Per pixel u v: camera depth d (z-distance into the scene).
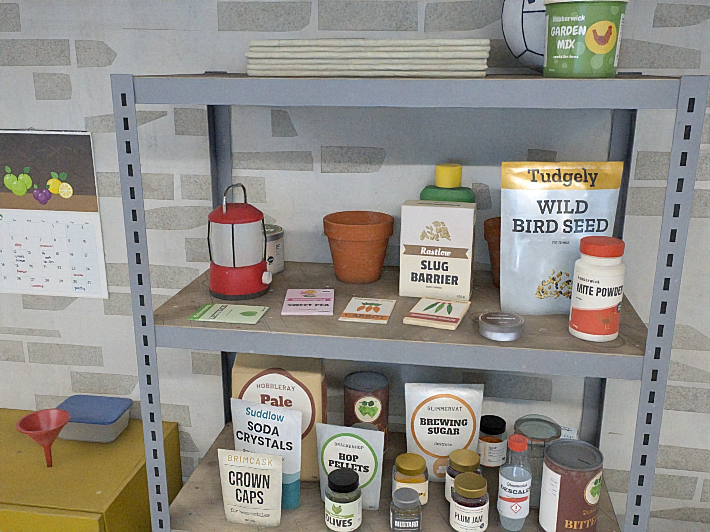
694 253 1.485
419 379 1.670
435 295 1.367
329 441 1.393
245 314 1.274
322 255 1.623
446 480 1.416
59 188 1.679
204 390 1.776
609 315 1.145
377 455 1.373
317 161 1.563
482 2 1.417
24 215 1.714
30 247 1.736
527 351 1.132
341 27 1.475
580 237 1.243
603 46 1.034
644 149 1.444
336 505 1.307
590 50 1.033
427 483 1.403
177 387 1.786
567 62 1.049
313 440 1.470
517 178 1.229
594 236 1.175
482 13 1.422
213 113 1.564
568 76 1.054
